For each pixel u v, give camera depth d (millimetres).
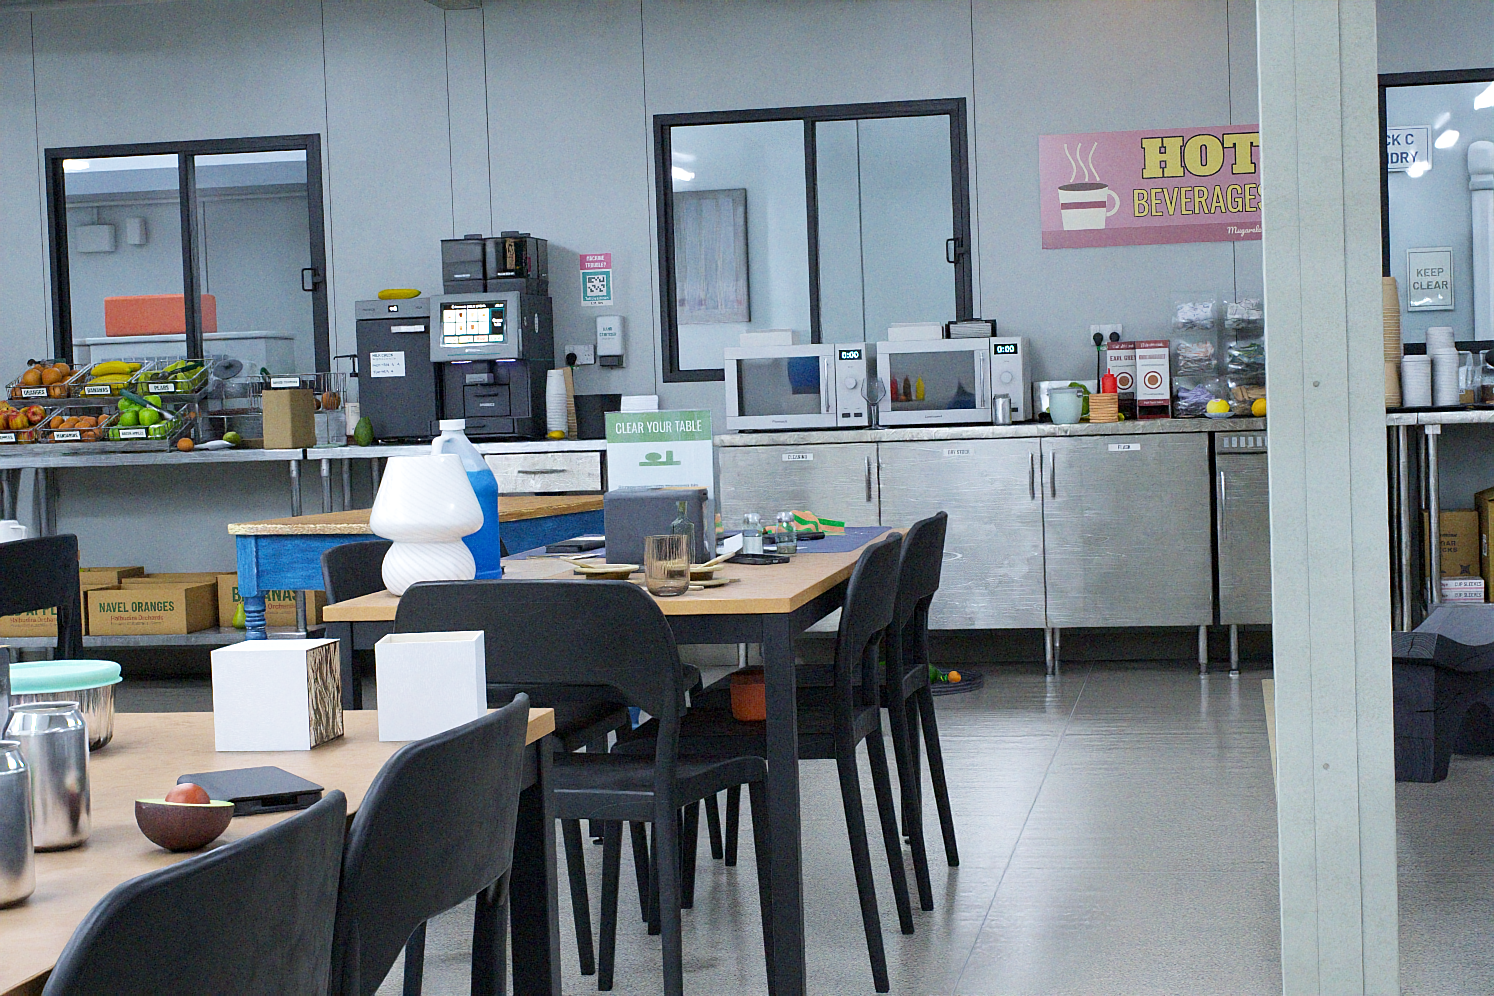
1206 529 8798
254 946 1715
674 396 9704
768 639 4130
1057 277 9415
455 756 2206
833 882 5464
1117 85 9341
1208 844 5745
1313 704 3300
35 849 2010
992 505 8930
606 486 9113
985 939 4863
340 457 9249
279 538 6633
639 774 4143
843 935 4942
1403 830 5832
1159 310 9353
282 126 9939
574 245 9747
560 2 9710
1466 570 8882
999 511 8927
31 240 10155
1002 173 9434
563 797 3995
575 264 9750
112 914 1561
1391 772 3288
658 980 4624
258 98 9951
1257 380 9287
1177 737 7416
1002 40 9409
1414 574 9232
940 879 5455
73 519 10182
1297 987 3324
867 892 4472
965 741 7487
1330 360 3275
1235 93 9263
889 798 4904
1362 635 3286
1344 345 3271
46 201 10135
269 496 10025
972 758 7152
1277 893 5189
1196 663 9238
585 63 9704
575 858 4675
